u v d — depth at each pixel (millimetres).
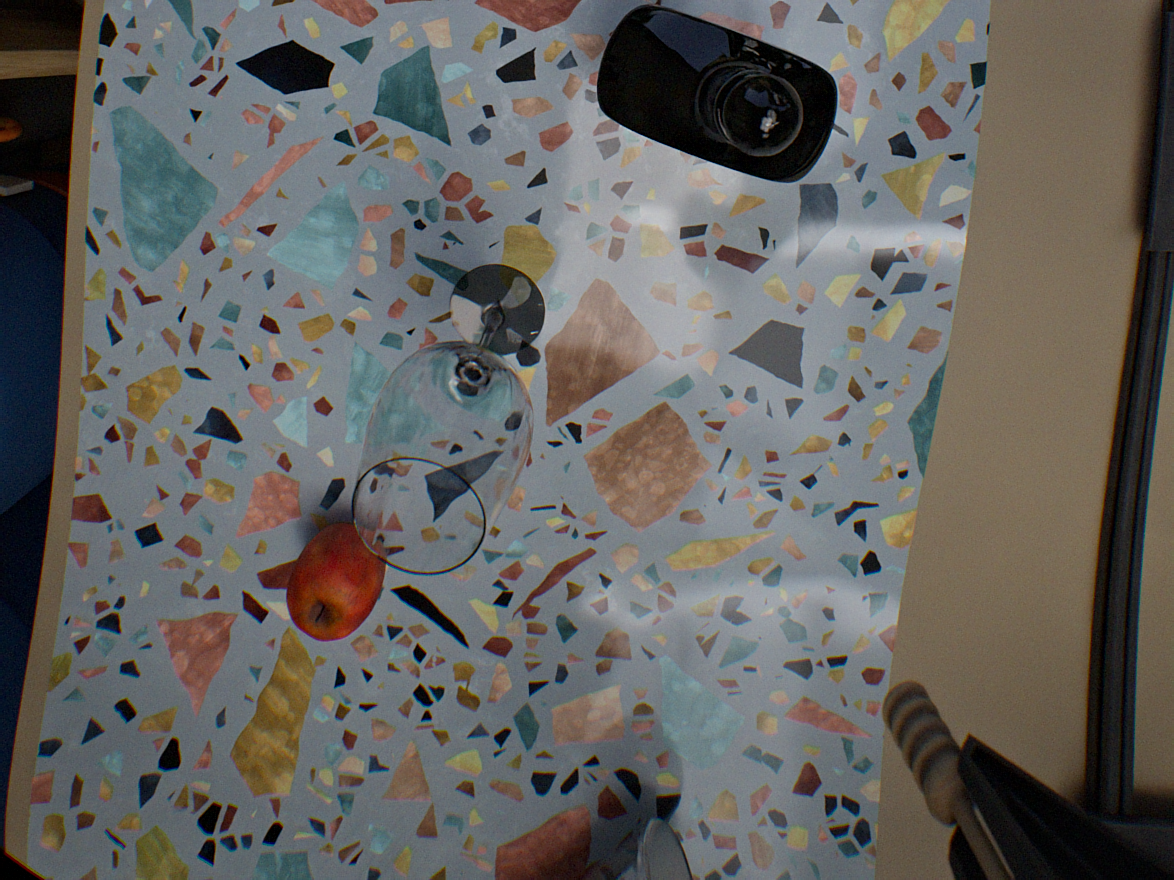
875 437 459
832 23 477
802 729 443
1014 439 460
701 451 457
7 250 613
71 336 455
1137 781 445
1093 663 446
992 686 448
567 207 467
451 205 466
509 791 437
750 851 437
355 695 440
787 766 441
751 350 462
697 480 456
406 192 466
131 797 433
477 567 449
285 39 471
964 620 451
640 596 449
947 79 476
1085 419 462
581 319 462
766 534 453
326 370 457
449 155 468
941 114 474
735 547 452
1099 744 439
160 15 470
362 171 466
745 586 450
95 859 430
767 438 458
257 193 464
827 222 468
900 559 453
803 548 453
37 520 723
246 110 467
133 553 444
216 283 459
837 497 456
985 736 446
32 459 579
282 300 459
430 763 438
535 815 437
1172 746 447
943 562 454
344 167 466
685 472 456
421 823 435
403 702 440
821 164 471
